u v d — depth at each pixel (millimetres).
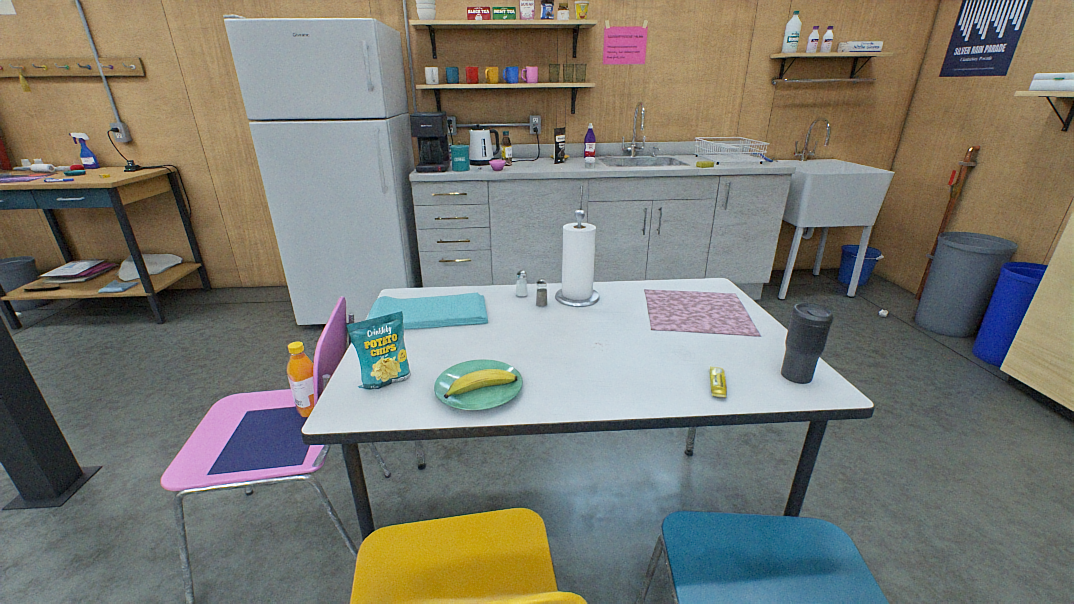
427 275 3033
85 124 3098
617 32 3065
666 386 1100
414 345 1285
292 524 1651
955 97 3025
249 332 2948
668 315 1431
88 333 2957
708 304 1499
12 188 2653
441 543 1061
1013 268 2519
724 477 1828
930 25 3160
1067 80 2247
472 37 3028
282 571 1491
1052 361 2130
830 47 3045
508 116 3234
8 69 2929
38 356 2707
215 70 3016
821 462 1895
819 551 1034
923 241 3292
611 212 2937
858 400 1045
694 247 3065
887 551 1534
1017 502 1706
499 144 3305
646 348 1259
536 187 2846
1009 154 2715
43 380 2483
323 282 2834
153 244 3445
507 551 1041
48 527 1649
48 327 3036
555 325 1384
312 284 2835
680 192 2911
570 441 2020
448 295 1550
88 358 2682
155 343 2832
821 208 3022
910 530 1605
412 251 3084
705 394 1070
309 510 1705
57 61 2928
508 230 2944
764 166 2897
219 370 2555
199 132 3158
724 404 1036
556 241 2992
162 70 2999
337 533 1616
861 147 3467
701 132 3355
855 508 1689
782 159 3468
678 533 1079
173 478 1246
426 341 1305
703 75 3202
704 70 3190
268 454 1322
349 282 2844
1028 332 2224
